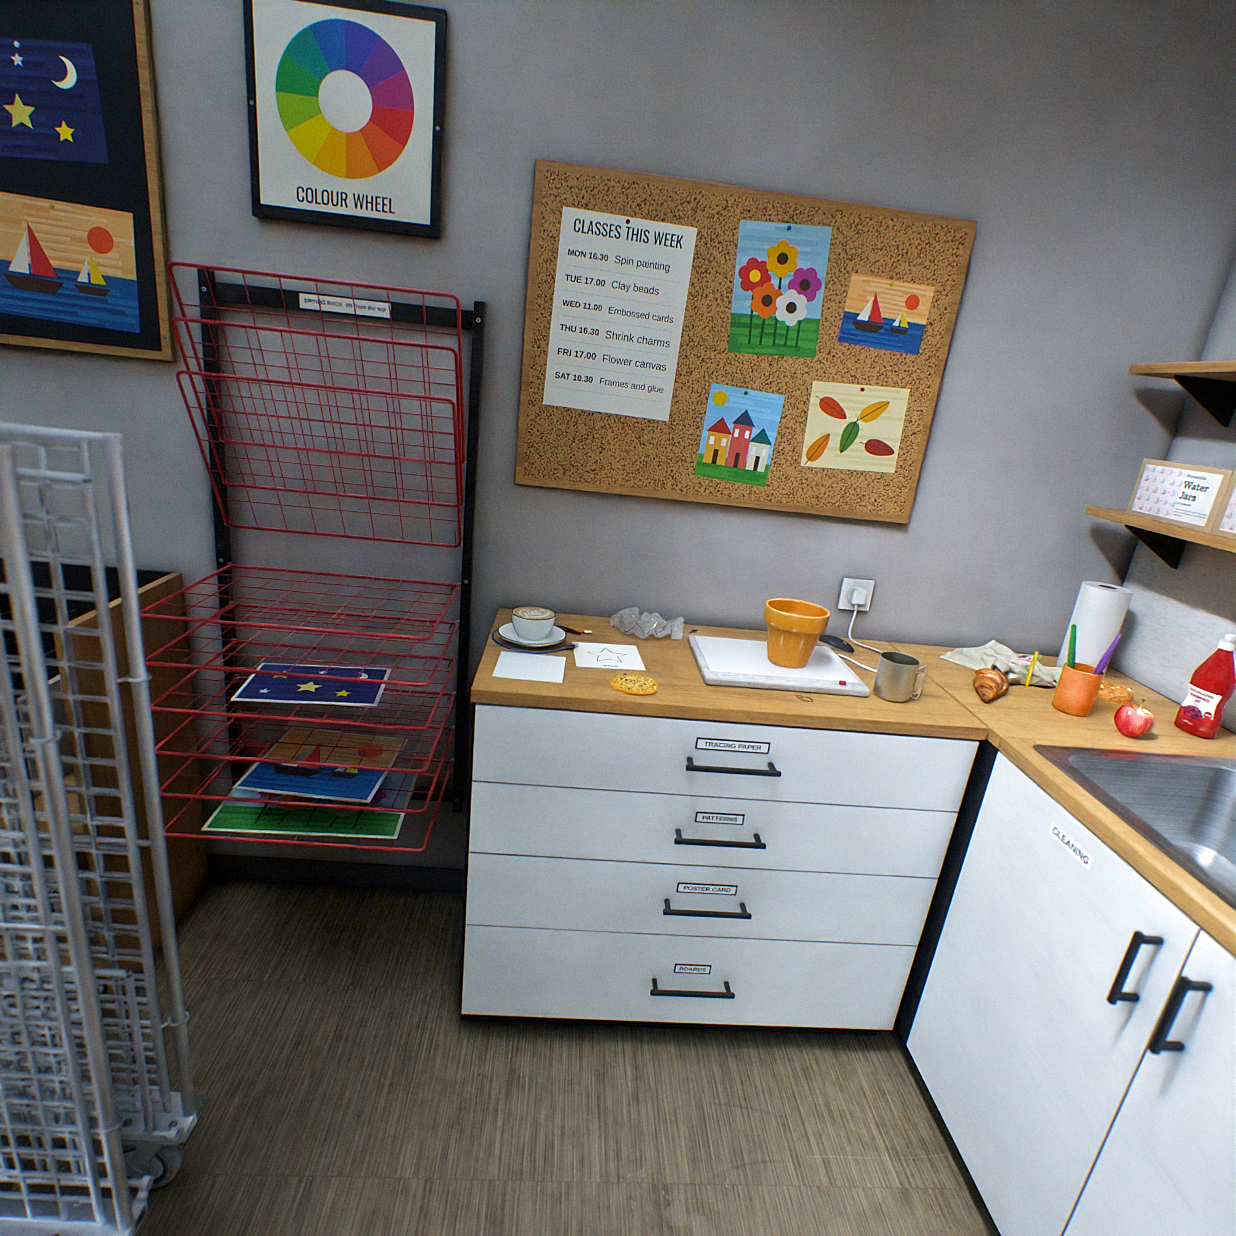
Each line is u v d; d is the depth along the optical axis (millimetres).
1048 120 1587
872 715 1464
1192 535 1510
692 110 1544
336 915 2005
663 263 1619
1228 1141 905
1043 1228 1205
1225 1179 905
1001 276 1686
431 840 2097
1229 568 1634
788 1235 1353
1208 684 1518
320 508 1701
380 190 1545
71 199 1516
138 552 1784
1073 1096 1164
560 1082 1600
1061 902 1228
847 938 1622
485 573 1850
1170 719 1626
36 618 785
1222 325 1718
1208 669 1523
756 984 1651
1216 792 1414
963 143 1593
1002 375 1760
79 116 1469
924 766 1487
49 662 964
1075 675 1563
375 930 1969
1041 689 1724
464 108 1521
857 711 1475
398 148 1522
